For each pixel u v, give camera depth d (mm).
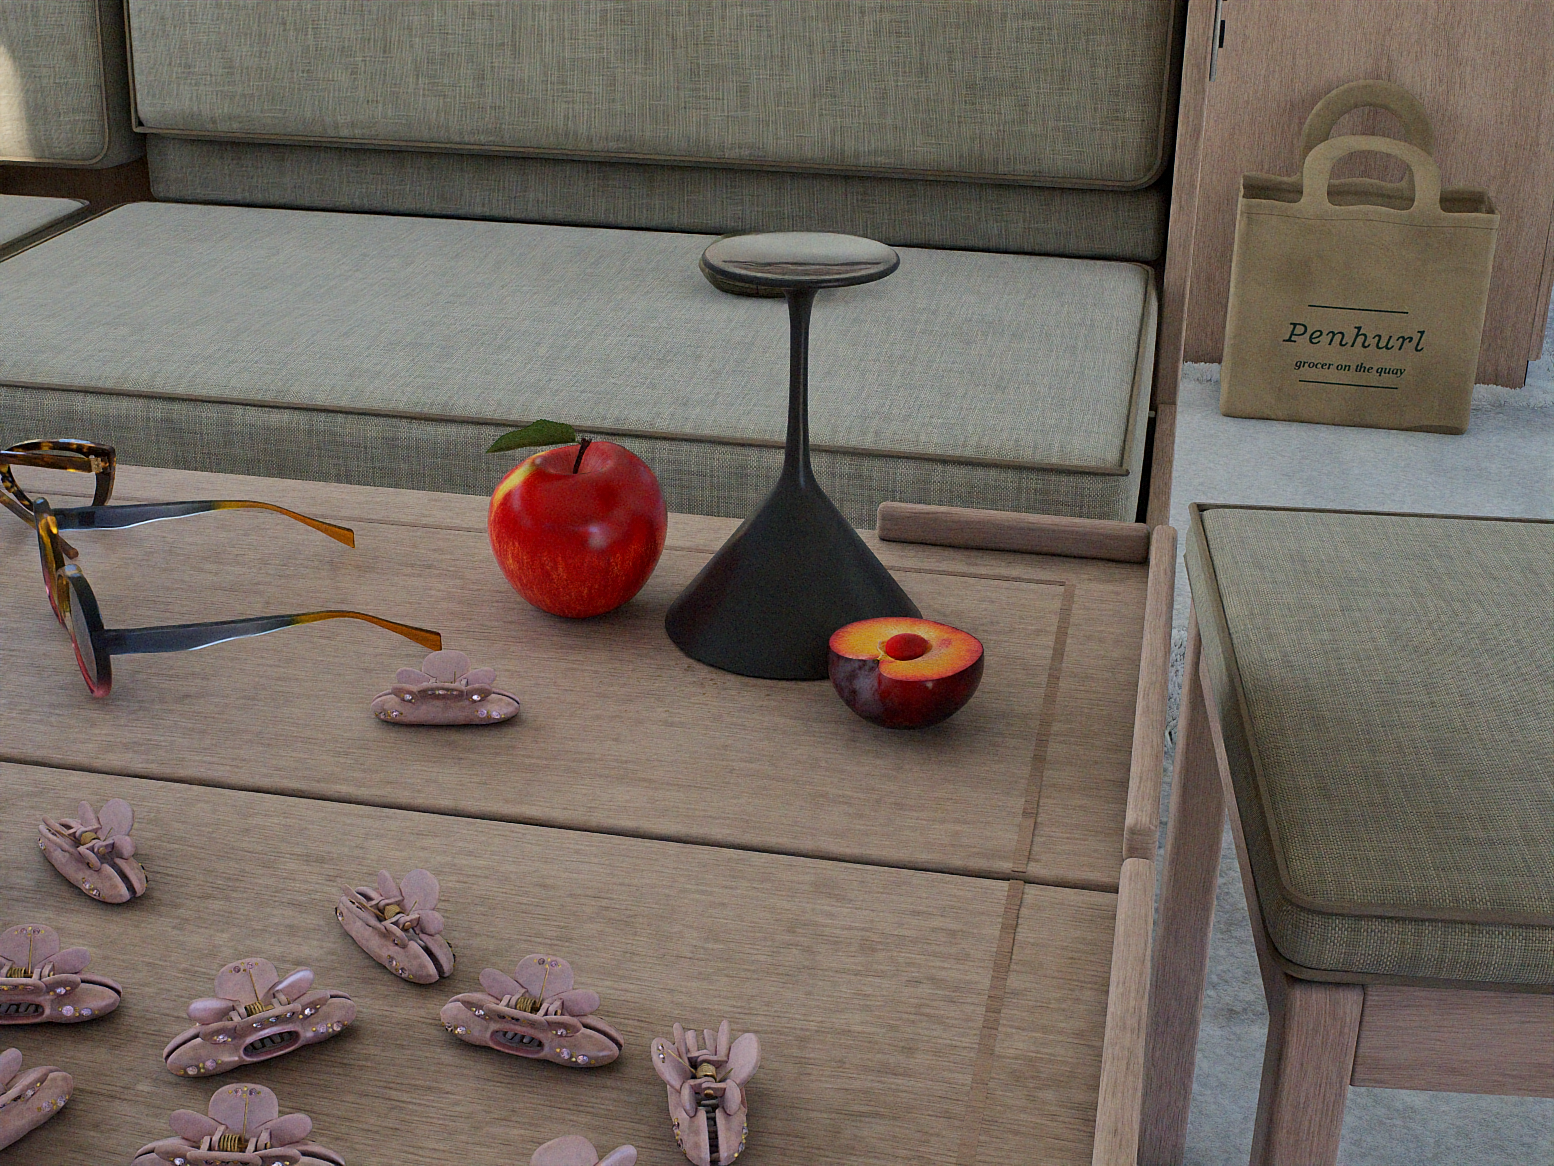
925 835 747
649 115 1859
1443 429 2728
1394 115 2749
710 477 1391
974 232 1889
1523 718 947
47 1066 599
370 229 1872
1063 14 1758
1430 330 2679
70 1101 600
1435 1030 834
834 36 1804
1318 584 1082
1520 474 2596
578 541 874
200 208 1941
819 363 1516
